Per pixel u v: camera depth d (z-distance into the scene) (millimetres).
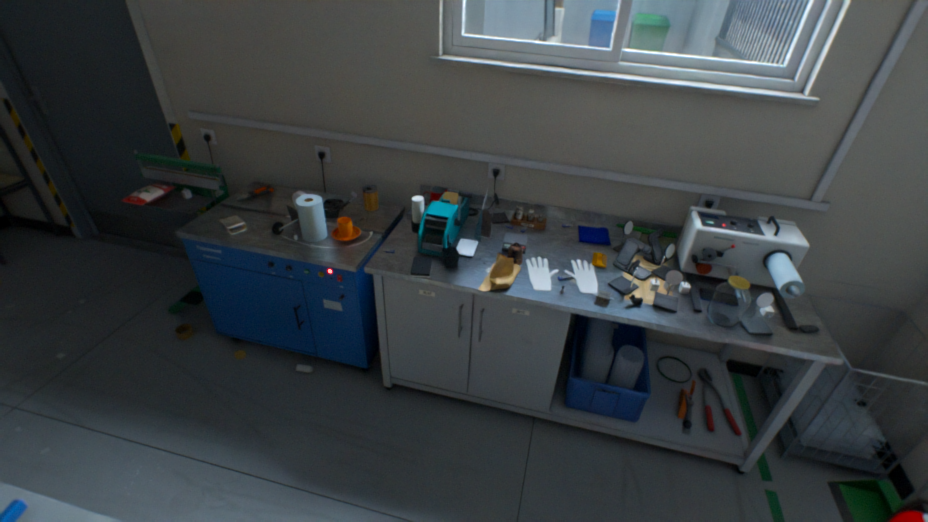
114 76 2602
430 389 2275
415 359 2169
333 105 2279
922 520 1551
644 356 2191
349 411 2240
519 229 2198
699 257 1892
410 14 1960
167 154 2825
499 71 2002
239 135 2511
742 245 1819
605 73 1921
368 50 2087
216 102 2430
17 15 2532
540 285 1834
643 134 2004
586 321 2439
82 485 1879
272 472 1967
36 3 2463
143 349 2493
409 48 2039
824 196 1968
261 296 2213
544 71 1930
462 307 1893
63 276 2962
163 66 2386
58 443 2023
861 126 1779
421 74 2090
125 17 2384
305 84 2252
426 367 2182
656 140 2005
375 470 2000
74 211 3205
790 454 2178
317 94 2267
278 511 1837
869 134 1802
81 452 1994
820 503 1987
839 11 1652
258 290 2194
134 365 2400
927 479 1920
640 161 2072
